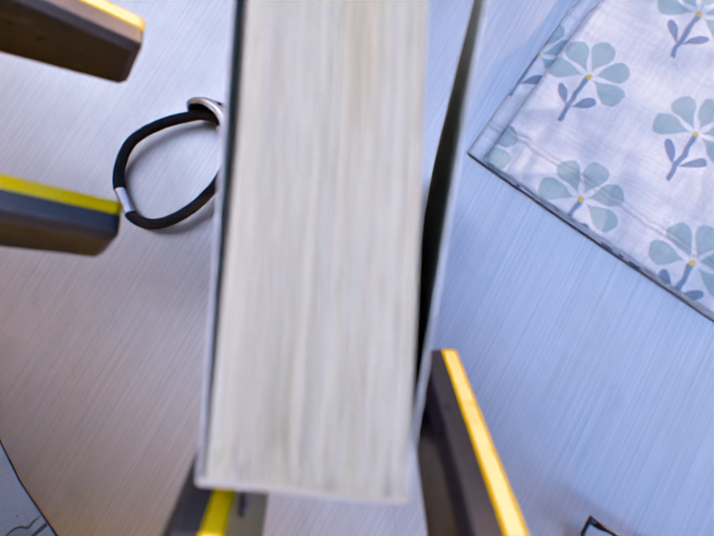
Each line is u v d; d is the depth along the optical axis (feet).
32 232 0.342
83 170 0.896
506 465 0.753
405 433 0.215
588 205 0.797
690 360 0.757
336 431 0.218
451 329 0.794
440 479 0.269
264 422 0.221
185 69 0.914
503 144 0.826
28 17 0.367
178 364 0.820
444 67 0.874
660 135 0.807
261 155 0.243
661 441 0.741
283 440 0.219
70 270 0.864
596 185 0.801
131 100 0.912
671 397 0.751
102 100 0.917
